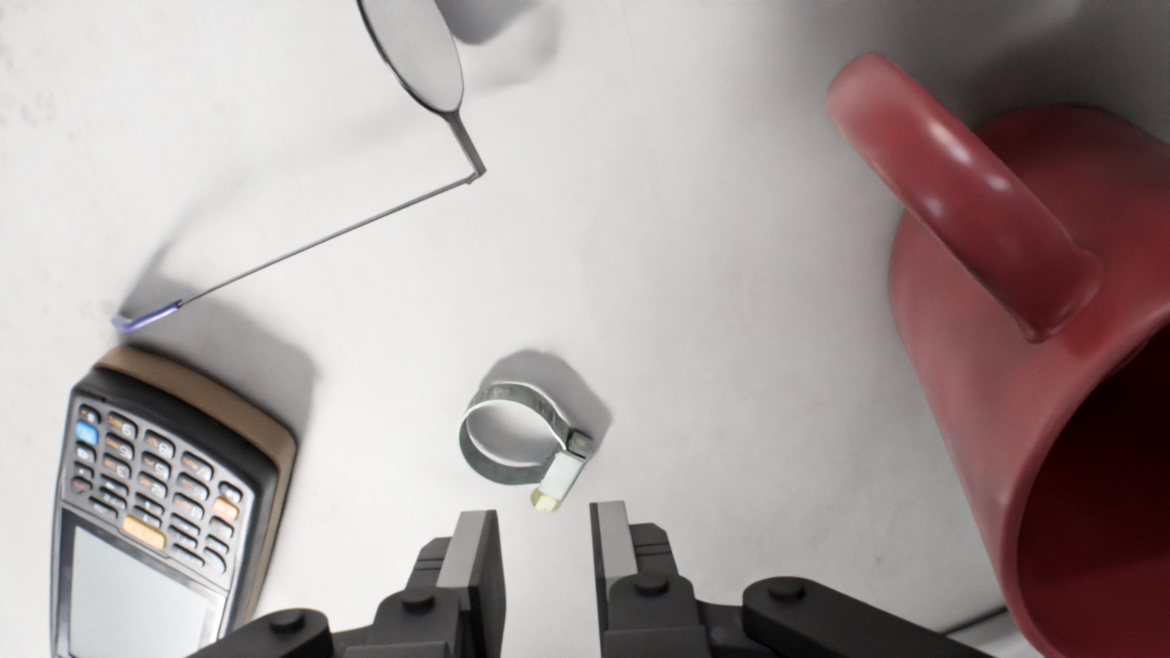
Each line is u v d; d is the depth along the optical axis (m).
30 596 0.303
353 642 0.117
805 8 0.177
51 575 0.252
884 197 0.193
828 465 0.226
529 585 0.258
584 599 0.258
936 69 0.179
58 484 0.232
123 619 0.258
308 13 0.190
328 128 0.202
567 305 0.215
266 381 0.237
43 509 0.278
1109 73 0.172
